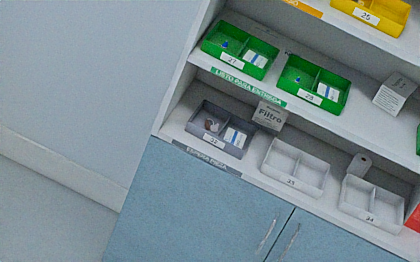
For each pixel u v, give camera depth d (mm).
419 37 1811
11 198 2542
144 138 2472
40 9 2334
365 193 2145
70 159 2608
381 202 2139
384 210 2117
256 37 1998
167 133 2052
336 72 2075
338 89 2009
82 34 2337
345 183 2092
